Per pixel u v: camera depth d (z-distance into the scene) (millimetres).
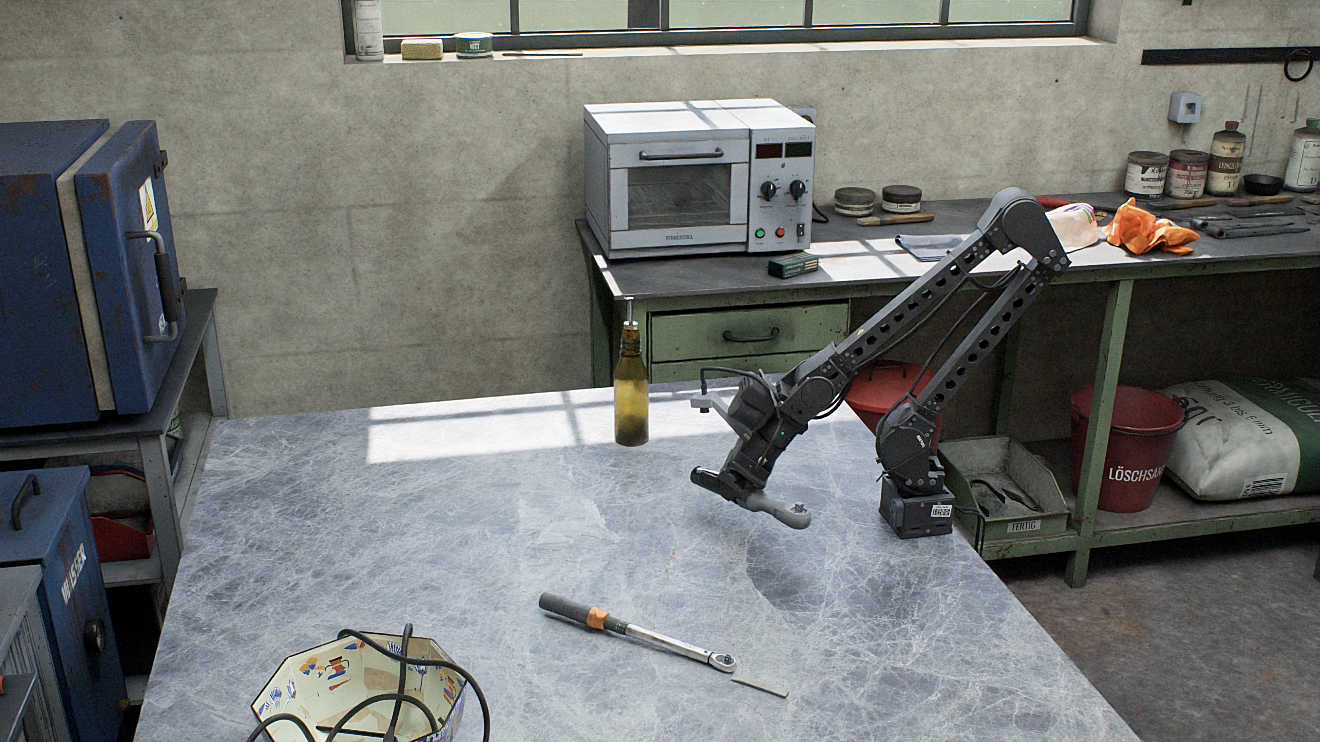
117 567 2400
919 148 3242
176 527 2338
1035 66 3220
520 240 3117
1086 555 3146
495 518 2009
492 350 3216
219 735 1507
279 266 3016
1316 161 3358
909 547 1928
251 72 2830
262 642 1688
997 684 1608
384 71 2890
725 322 2683
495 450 2239
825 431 2318
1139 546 3377
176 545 2346
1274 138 3451
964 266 1818
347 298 3083
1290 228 3047
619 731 1519
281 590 1808
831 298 2713
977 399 3583
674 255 2774
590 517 2013
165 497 2304
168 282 2200
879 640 1698
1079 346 3585
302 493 2084
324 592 1804
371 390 3190
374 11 2879
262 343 3082
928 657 1662
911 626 1730
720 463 2194
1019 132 3283
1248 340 3702
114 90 2784
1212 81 3342
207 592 1802
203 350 2982
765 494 1948
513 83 2962
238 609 1761
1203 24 3271
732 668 1626
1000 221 1774
